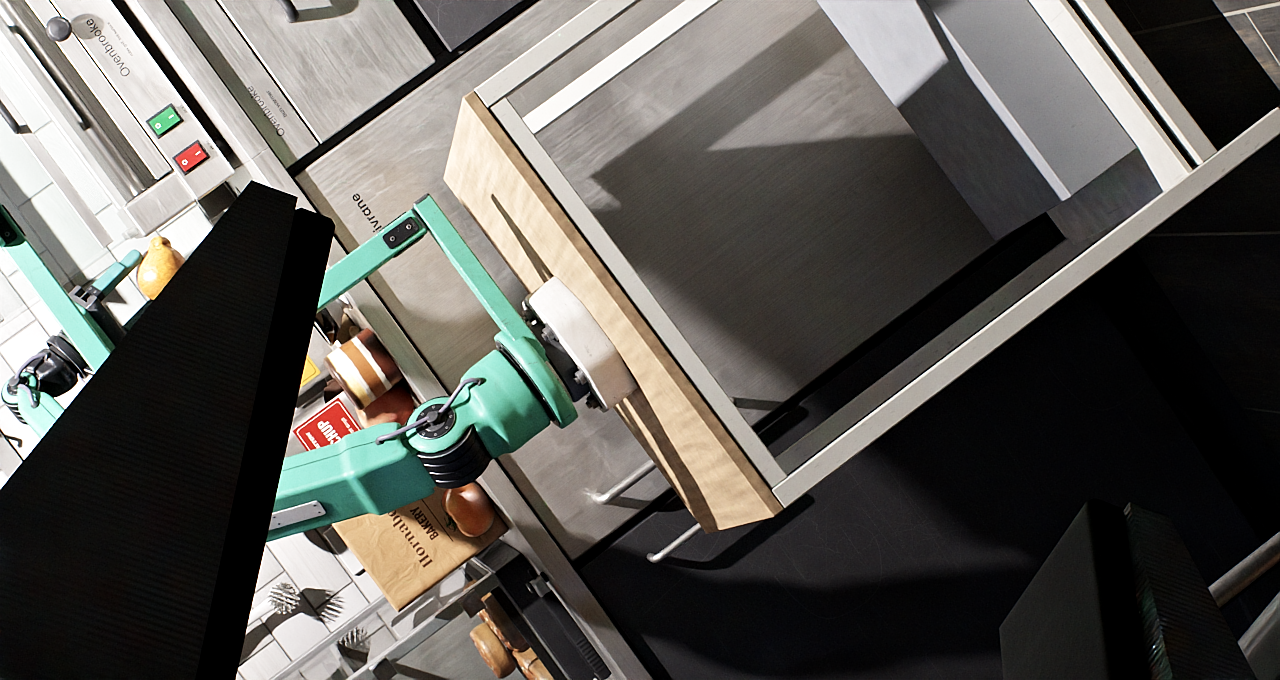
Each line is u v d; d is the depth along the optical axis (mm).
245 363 115
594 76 3738
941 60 3414
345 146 3796
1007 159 3439
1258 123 3255
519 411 3376
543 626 4072
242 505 111
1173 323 4098
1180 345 4101
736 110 3898
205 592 102
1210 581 4060
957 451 3979
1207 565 4059
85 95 4224
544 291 3399
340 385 3849
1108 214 3584
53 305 3342
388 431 3390
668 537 3903
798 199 3920
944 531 3980
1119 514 135
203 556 104
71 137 4212
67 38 3814
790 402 3950
